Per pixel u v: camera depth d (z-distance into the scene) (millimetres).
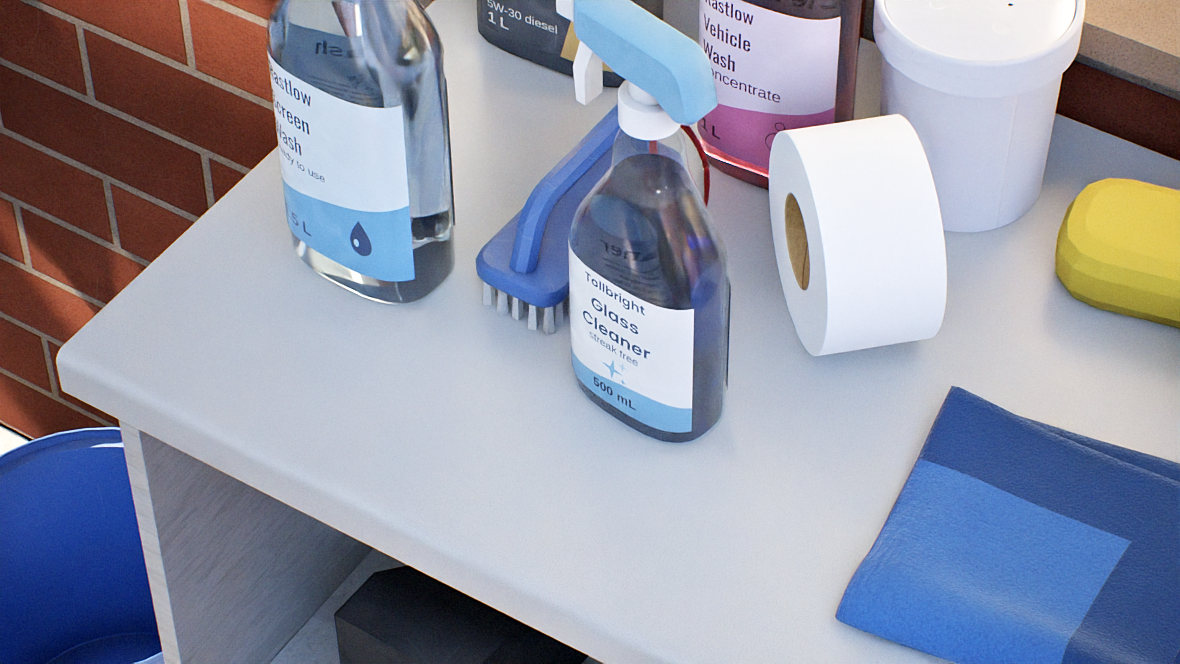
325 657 2012
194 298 1684
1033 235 1716
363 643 1892
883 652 1493
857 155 1578
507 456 1593
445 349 1653
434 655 1866
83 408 2735
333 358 1648
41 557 2555
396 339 1659
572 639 1531
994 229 1720
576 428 1608
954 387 1599
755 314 1670
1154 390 1624
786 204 1636
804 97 1677
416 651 1869
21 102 2463
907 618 1484
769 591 1523
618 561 1538
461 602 1919
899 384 1629
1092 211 1664
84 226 2530
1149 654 1471
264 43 2217
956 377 1633
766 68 1672
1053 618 1484
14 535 2519
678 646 1497
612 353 1570
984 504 1549
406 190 1610
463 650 1869
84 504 2539
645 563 1537
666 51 1427
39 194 2539
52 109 2442
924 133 1671
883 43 1649
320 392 1629
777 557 1539
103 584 2606
